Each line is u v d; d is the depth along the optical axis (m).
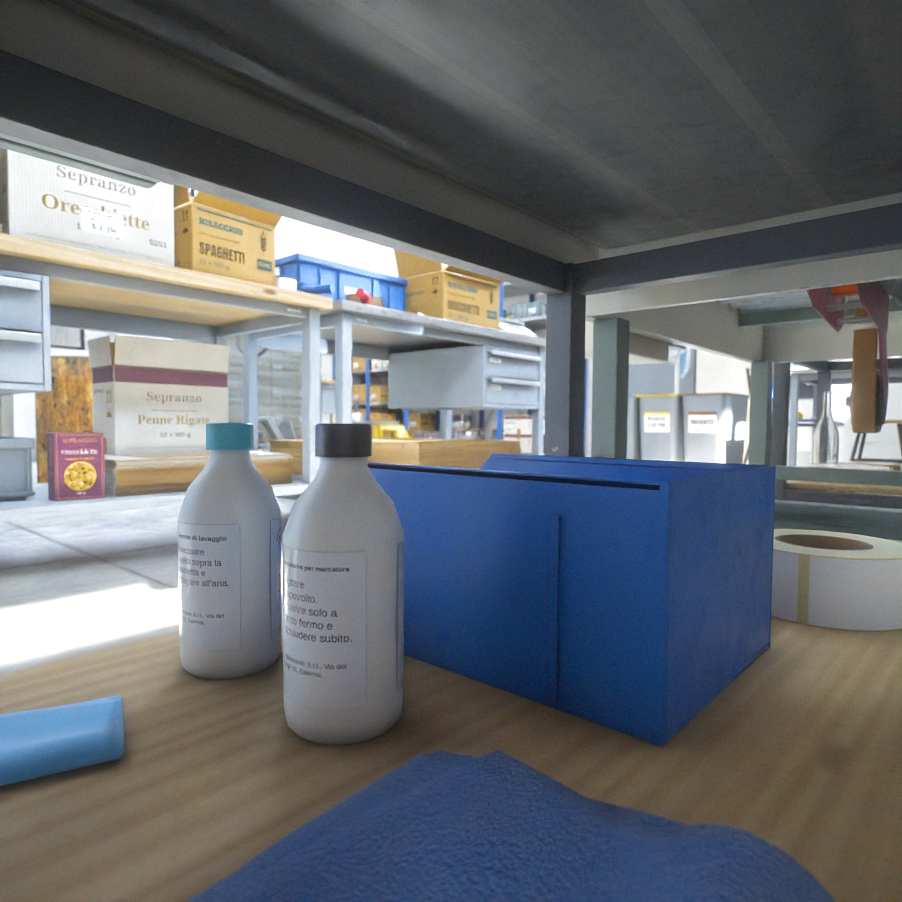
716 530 0.391
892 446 4.558
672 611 0.342
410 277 3.039
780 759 0.328
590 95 0.540
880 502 1.789
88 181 1.639
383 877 0.198
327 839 0.215
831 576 0.539
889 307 1.507
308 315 2.167
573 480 0.371
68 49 0.459
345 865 0.203
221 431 0.432
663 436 4.000
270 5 0.427
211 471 0.432
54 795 0.292
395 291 2.825
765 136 0.614
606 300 1.076
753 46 0.469
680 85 0.524
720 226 0.892
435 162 0.681
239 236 1.987
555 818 0.223
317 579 0.331
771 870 0.176
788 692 0.411
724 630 0.409
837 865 0.249
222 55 0.485
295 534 0.339
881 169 0.691
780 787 0.303
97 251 1.660
